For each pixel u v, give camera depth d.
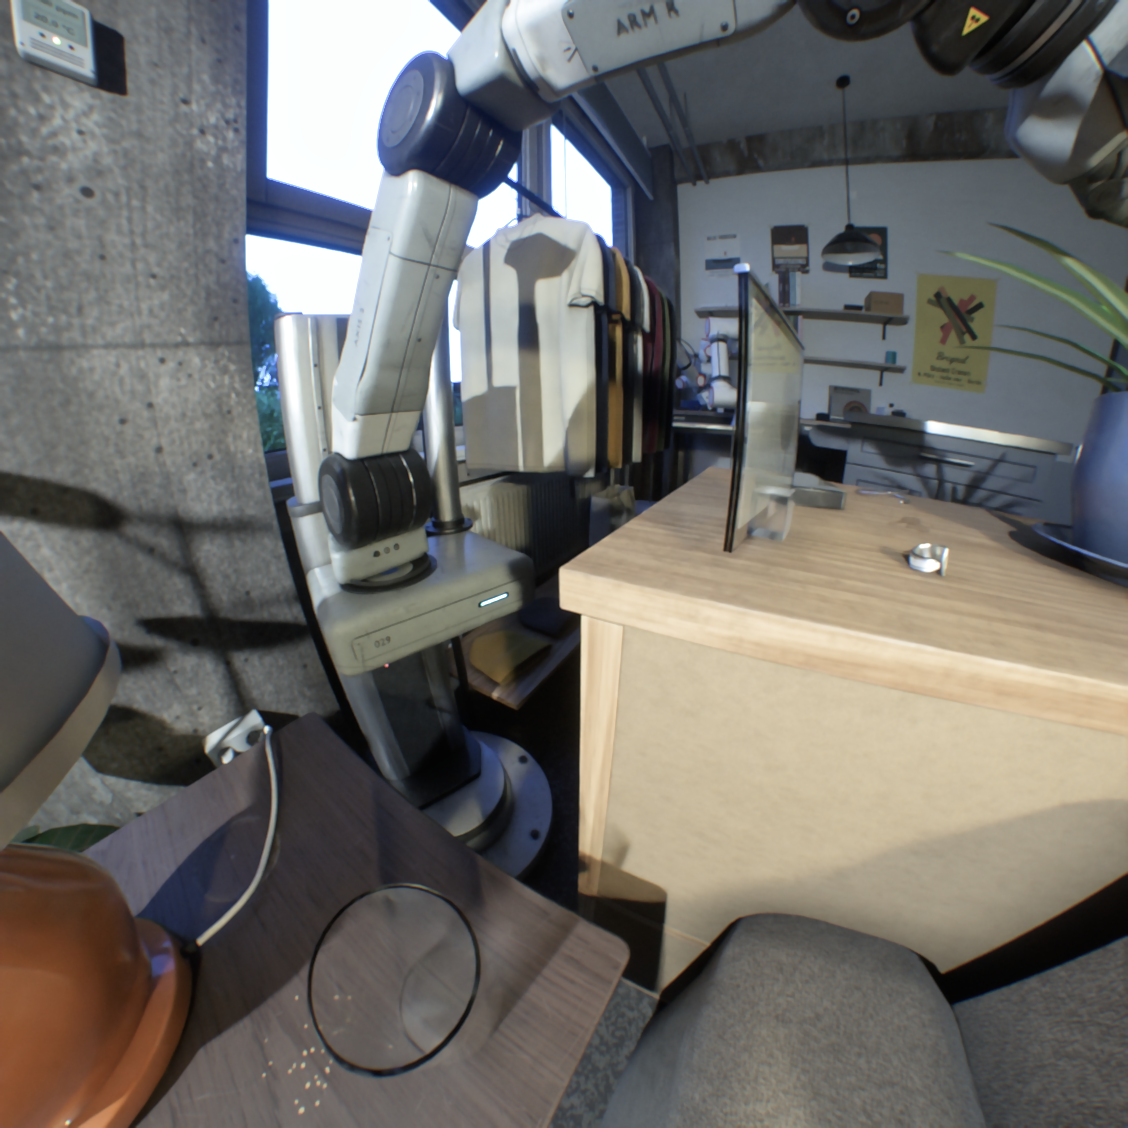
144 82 0.212
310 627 0.955
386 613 0.378
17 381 0.224
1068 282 1.133
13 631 0.059
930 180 1.364
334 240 0.789
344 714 1.025
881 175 1.514
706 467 3.065
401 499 0.404
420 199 0.211
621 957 0.155
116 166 0.233
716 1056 0.102
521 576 0.498
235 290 0.438
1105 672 0.064
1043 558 0.162
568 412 0.875
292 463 0.441
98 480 0.333
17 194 0.167
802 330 2.274
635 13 0.098
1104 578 0.123
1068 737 0.070
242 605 0.573
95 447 0.322
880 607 0.124
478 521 1.359
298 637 0.688
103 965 0.067
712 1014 0.126
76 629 0.090
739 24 0.090
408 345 0.308
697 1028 0.126
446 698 0.711
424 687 0.666
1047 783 0.076
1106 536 0.120
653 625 0.156
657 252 2.437
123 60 0.185
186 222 0.333
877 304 1.775
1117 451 0.108
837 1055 0.085
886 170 1.482
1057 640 0.084
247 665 0.588
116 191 0.245
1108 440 0.113
